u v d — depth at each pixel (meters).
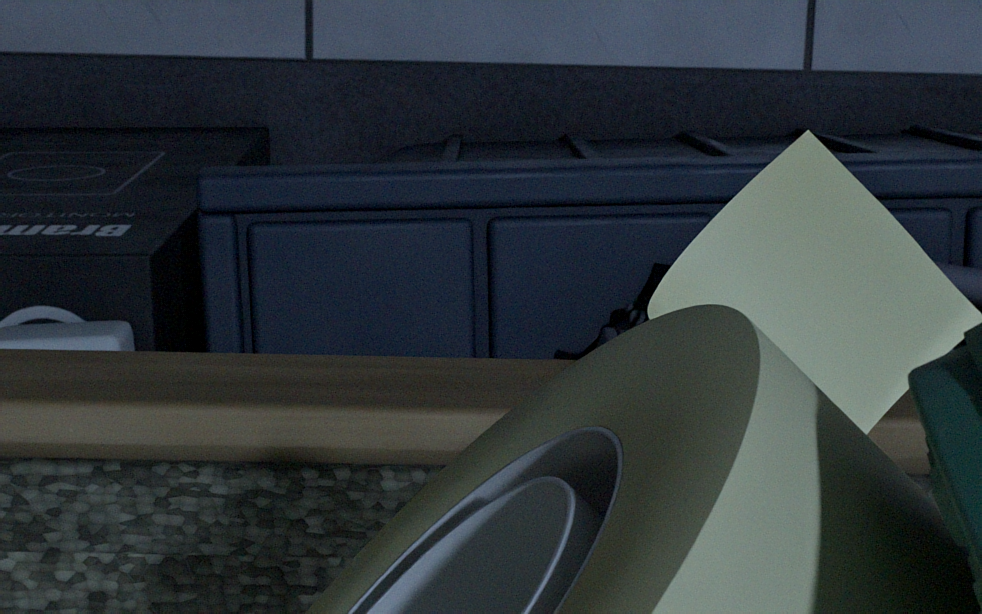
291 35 1.033
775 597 0.077
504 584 0.110
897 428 0.262
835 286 0.119
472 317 0.694
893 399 0.121
